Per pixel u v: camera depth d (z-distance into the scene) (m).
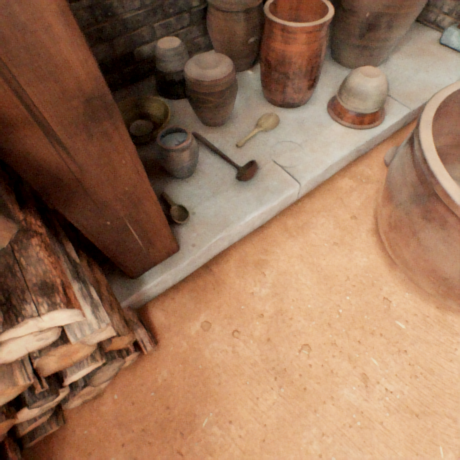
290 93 1.224
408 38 1.606
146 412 0.832
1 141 0.407
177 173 1.061
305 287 1.013
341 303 0.982
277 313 0.970
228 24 1.234
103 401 0.848
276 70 1.153
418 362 0.886
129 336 0.724
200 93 1.089
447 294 0.808
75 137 0.471
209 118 1.197
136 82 1.440
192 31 1.440
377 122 1.243
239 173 1.114
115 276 0.920
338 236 1.112
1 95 0.370
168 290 1.016
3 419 0.576
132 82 1.434
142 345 0.857
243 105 1.333
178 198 1.072
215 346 0.921
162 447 0.790
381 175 1.261
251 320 0.960
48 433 0.798
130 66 1.377
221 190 1.087
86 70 0.412
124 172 0.589
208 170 1.137
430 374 0.868
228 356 0.905
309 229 1.130
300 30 1.007
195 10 1.376
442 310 0.964
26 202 0.572
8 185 0.564
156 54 1.235
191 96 1.118
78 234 0.821
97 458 0.780
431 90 1.367
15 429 0.733
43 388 0.603
